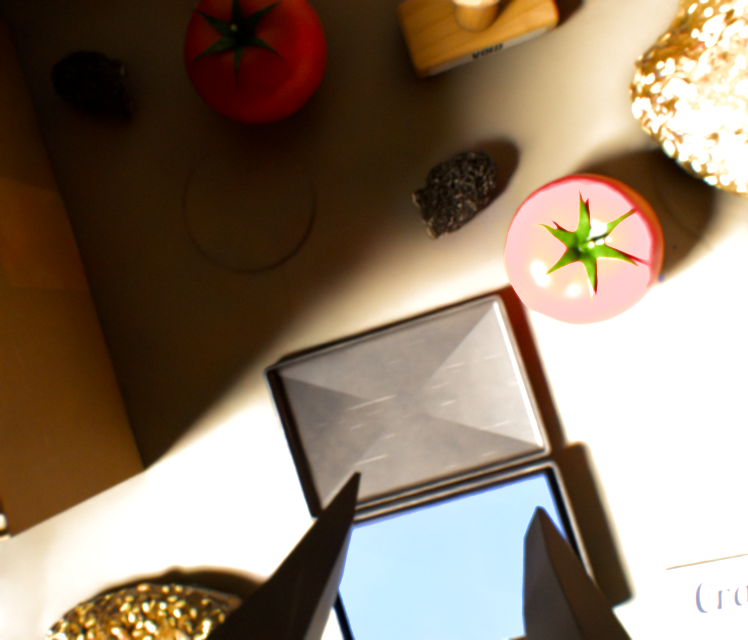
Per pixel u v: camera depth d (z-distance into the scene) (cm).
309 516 31.3
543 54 30.5
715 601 29.5
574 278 26.2
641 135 29.9
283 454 32.4
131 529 33.5
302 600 11.7
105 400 31.8
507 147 30.7
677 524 30.0
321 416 31.8
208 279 32.7
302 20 27.9
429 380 31.1
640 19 29.9
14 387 25.9
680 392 29.9
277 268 32.3
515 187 30.7
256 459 32.5
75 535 33.9
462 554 29.9
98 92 31.4
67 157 33.6
